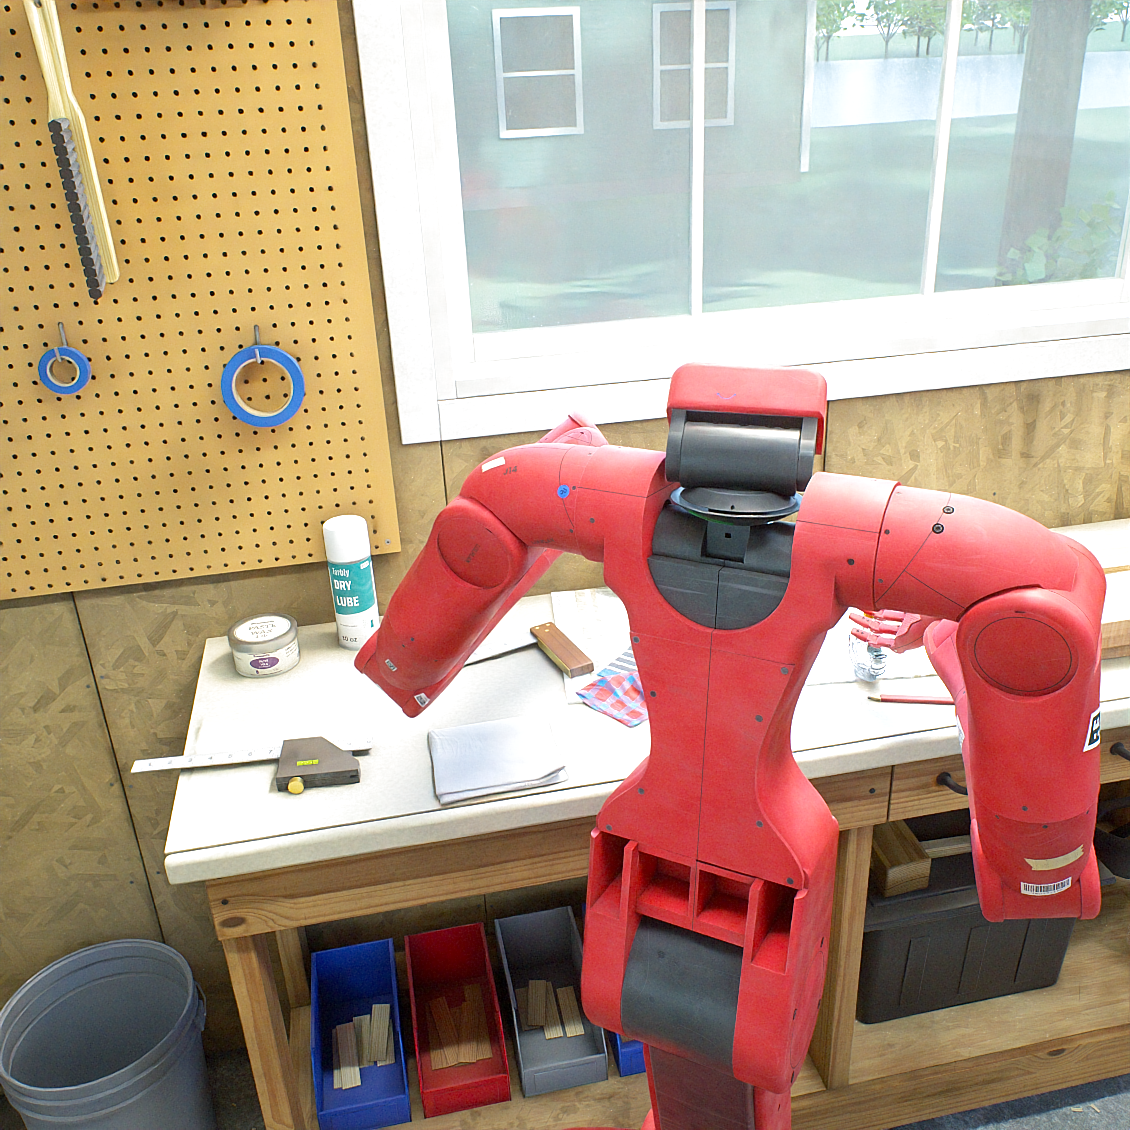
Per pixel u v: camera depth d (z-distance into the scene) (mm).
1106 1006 1866
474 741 1420
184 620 1709
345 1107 1678
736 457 848
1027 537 770
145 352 1533
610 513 886
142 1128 1691
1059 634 753
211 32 1369
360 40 1419
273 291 1512
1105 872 1782
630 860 960
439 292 1584
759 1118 1083
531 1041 1843
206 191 1442
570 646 1612
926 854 1740
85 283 1457
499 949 1889
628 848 959
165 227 1450
